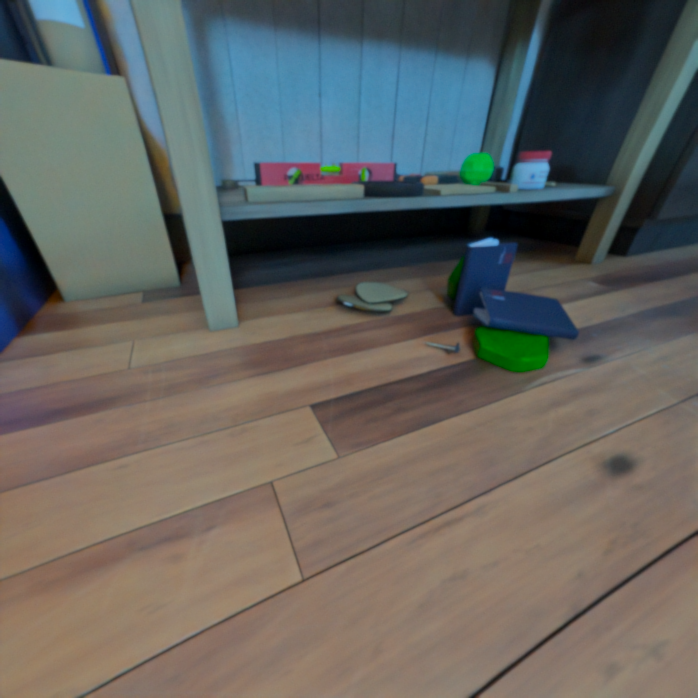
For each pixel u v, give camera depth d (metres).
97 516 0.245
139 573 0.212
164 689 0.168
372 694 0.166
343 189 0.525
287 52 0.750
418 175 0.885
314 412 0.347
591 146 0.896
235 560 0.218
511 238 1.110
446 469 0.283
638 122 0.705
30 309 0.546
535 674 0.173
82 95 0.499
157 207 0.602
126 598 0.201
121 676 0.173
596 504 0.255
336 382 0.393
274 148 0.829
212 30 0.685
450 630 0.187
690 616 0.197
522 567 0.215
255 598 0.200
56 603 0.200
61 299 0.617
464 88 0.954
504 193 0.637
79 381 0.392
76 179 0.536
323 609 0.195
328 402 0.361
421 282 0.709
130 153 0.551
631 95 0.810
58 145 0.511
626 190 0.747
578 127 0.915
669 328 0.520
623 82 0.819
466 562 0.218
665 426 0.330
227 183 0.697
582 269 0.798
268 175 0.604
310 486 0.268
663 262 0.845
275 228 0.906
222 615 0.193
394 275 0.750
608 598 0.202
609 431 0.323
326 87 0.812
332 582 0.207
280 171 0.608
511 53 0.911
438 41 0.868
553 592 0.204
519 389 0.382
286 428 0.326
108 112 0.518
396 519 0.244
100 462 0.289
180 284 0.695
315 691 0.166
